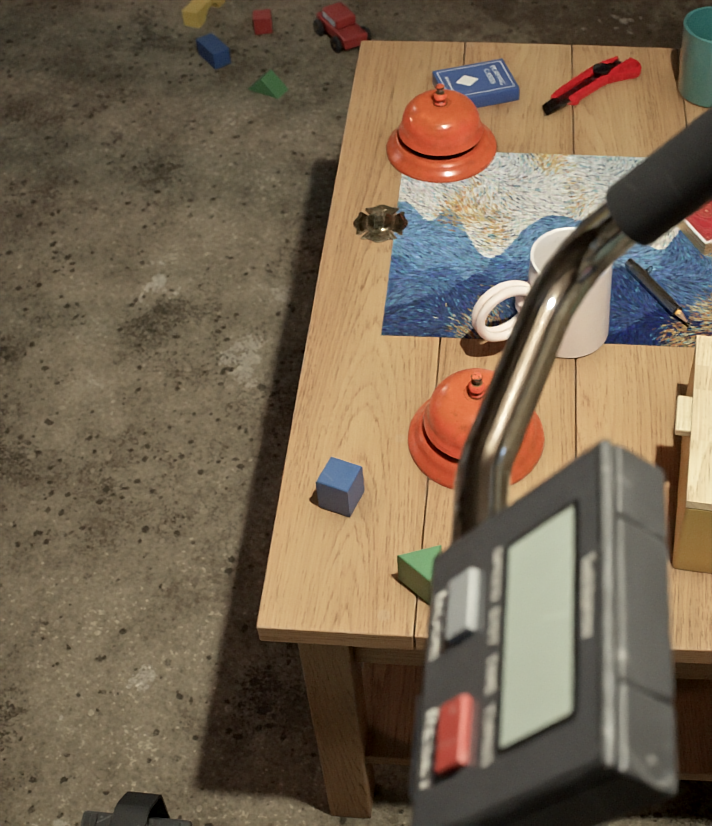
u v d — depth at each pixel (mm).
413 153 1511
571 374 1305
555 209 1462
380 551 1182
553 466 1232
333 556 1181
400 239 1443
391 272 1410
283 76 2434
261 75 2440
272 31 2528
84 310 2061
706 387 1153
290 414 1899
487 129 1543
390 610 1142
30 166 2306
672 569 1152
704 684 1421
